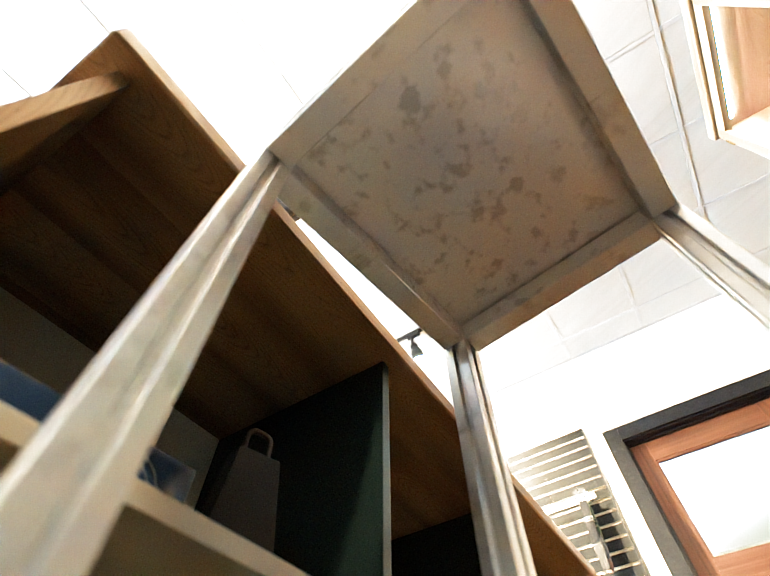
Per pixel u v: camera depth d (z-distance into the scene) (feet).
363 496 1.834
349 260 1.934
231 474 1.595
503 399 12.448
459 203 1.936
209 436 2.733
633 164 1.732
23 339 2.061
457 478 3.124
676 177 9.211
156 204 1.878
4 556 0.477
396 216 1.960
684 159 8.994
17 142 1.247
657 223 1.842
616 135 1.664
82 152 1.742
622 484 9.153
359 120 1.721
